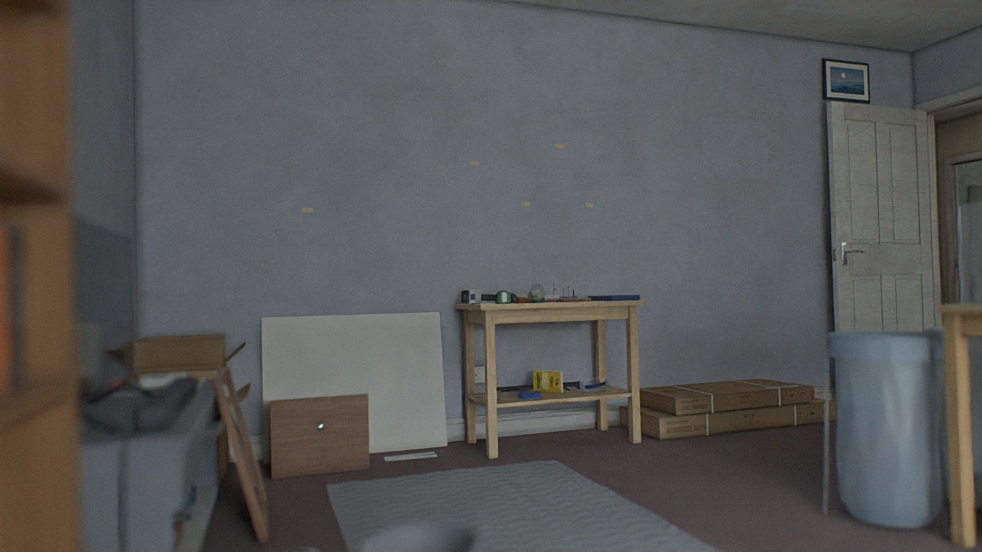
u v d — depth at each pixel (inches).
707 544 79.87
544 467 116.78
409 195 139.26
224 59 128.46
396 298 137.78
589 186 152.67
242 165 128.96
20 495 41.28
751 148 167.42
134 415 66.42
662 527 85.71
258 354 128.92
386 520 90.93
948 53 175.79
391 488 106.21
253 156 129.65
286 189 131.44
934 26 167.33
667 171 159.41
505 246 145.74
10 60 41.76
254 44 130.29
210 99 127.46
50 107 42.38
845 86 176.92
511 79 147.29
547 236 148.99
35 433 41.62
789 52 172.10
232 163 128.39
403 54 139.70
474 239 143.52
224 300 127.25
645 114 157.92
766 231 168.18
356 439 118.76
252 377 128.46
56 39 42.59
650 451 127.04
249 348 128.43
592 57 153.85
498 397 128.48
